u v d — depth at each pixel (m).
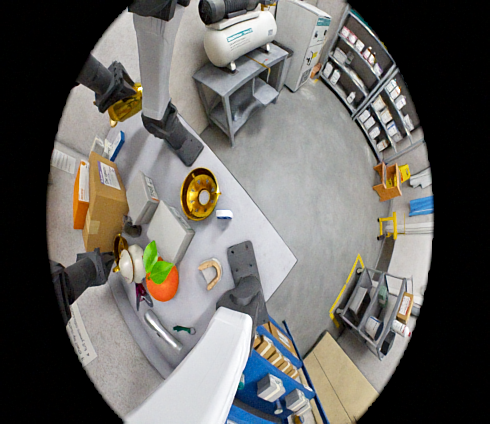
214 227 0.300
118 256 0.289
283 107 1.274
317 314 1.062
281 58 0.696
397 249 0.677
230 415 0.116
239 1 0.240
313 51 0.707
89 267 0.106
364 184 1.128
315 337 1.032
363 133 1.182
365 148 1.162
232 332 0.108
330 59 0.997
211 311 0.284
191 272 0.294
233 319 0.124
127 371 0.128
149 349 0.247
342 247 1.101
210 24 0.318
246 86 1.142
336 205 1.144
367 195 1.112
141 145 0.342
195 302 0.288
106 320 0.166
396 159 0.784
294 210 1.174
